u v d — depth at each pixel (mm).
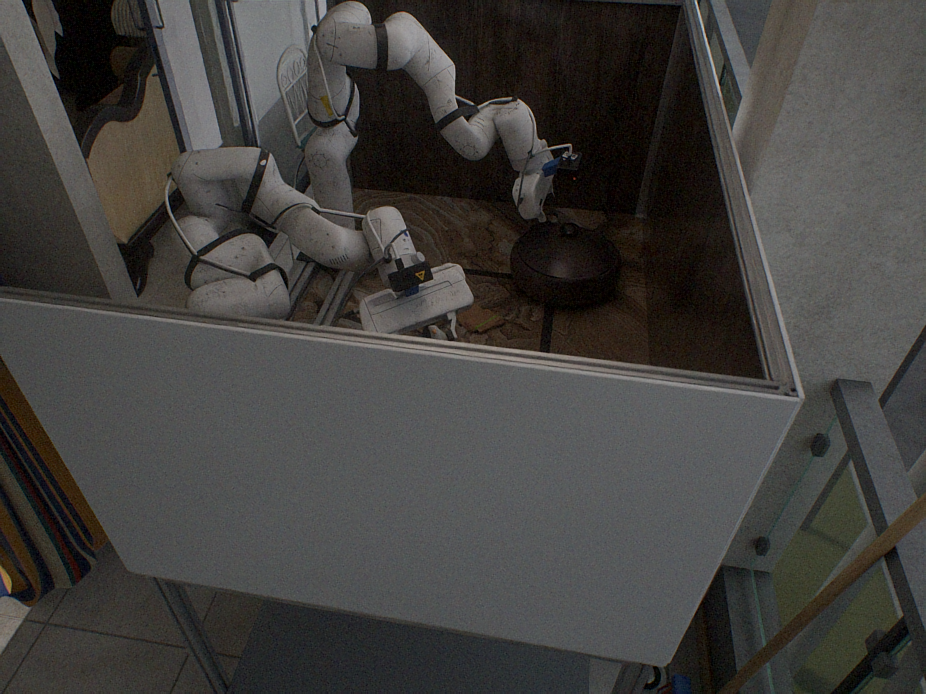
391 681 1603
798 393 681
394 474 872
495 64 1834
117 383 848
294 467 901
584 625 1039
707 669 1778
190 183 1310
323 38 1388
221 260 1252
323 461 880
